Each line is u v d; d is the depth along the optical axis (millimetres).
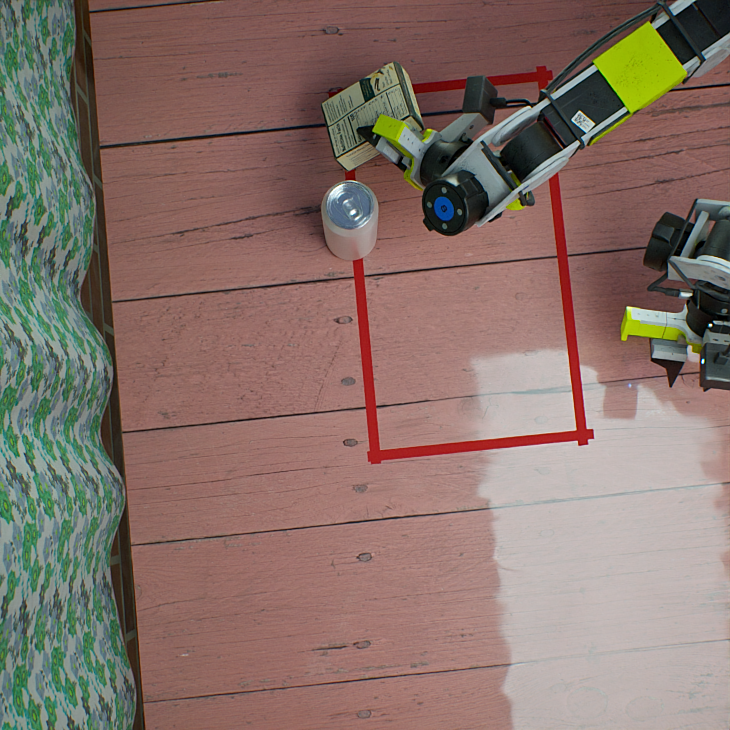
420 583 1423
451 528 1430
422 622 1418
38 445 1146
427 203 1241
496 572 1424
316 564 1425
